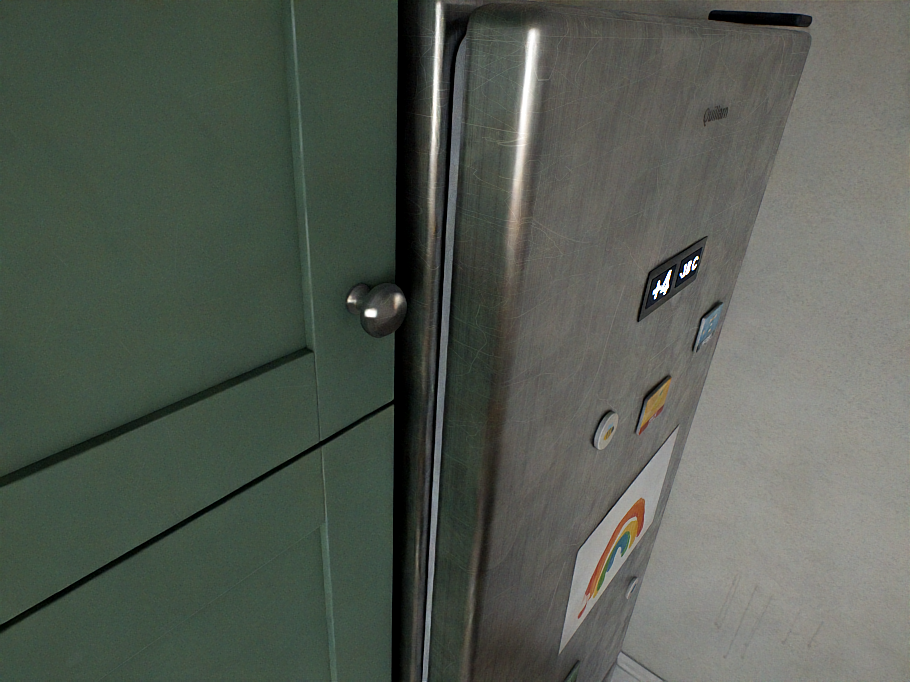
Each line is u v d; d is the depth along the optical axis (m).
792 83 0.680
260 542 0.383
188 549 0.338
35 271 0.235
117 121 0.239
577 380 0.482
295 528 0.405
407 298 0.408
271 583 0.418
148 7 0.233
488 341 0.373
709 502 1.408
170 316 0.287
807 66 0.999
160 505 0.312
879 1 0.913
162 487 0.309
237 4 0.259
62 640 0.295
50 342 0.249
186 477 0.319
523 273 0.351
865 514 1.188
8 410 0.246
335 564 0.458
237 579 0.378
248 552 0.377
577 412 0.510
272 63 0.282
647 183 0.450
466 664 0.530
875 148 0.978
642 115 0.401
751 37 0.518
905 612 1.203
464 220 0.352
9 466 0.254
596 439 0.569
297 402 0.364
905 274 1.011
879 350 1.074
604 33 0.326
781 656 1.426
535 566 0.572
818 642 1.351
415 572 0.528
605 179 0.391
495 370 0.380
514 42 0.292
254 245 0.309
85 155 0.235
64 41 0.216
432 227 0.373
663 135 0.441
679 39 0.403
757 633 1.447
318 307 0.349
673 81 0.420
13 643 0.275
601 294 0.457
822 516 1.245
